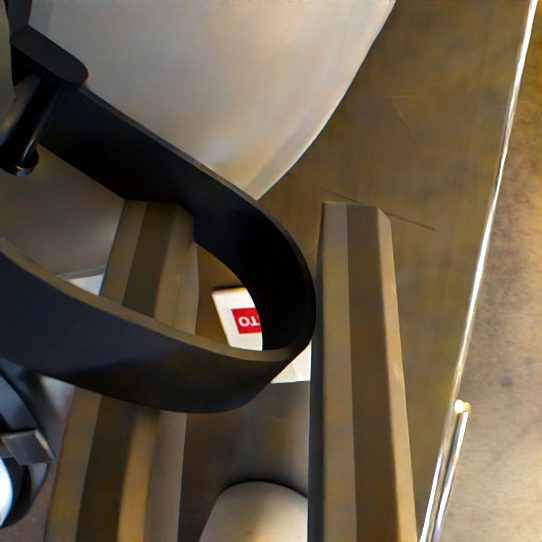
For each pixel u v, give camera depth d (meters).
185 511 0.547
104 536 0.073
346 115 0.333
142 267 0.094
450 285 0.390
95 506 0.075
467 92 0.318
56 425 0.504
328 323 0.092
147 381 0.077
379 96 0.325
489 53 0.304
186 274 0.101
